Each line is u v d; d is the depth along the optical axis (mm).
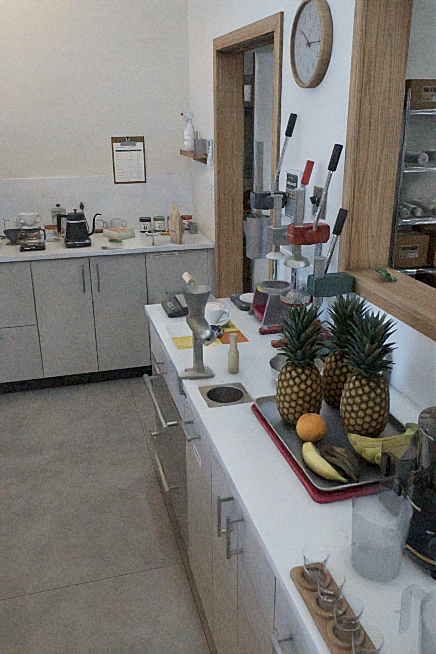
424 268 4566
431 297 1779
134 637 2063
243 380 1888
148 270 3763
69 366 3837
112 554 2447
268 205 2427
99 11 3759
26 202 4017
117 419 3507
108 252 3634
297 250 2114
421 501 1076
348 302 1611
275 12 2481
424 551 1087
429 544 1059
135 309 3828
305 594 1048
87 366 3871
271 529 1222
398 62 1870
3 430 3394
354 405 1475
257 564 1324
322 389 1673
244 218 4136
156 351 2537
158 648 2021
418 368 1701
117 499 2790
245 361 2029
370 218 2030
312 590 1053
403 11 1819
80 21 3749
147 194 4220
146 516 2673
